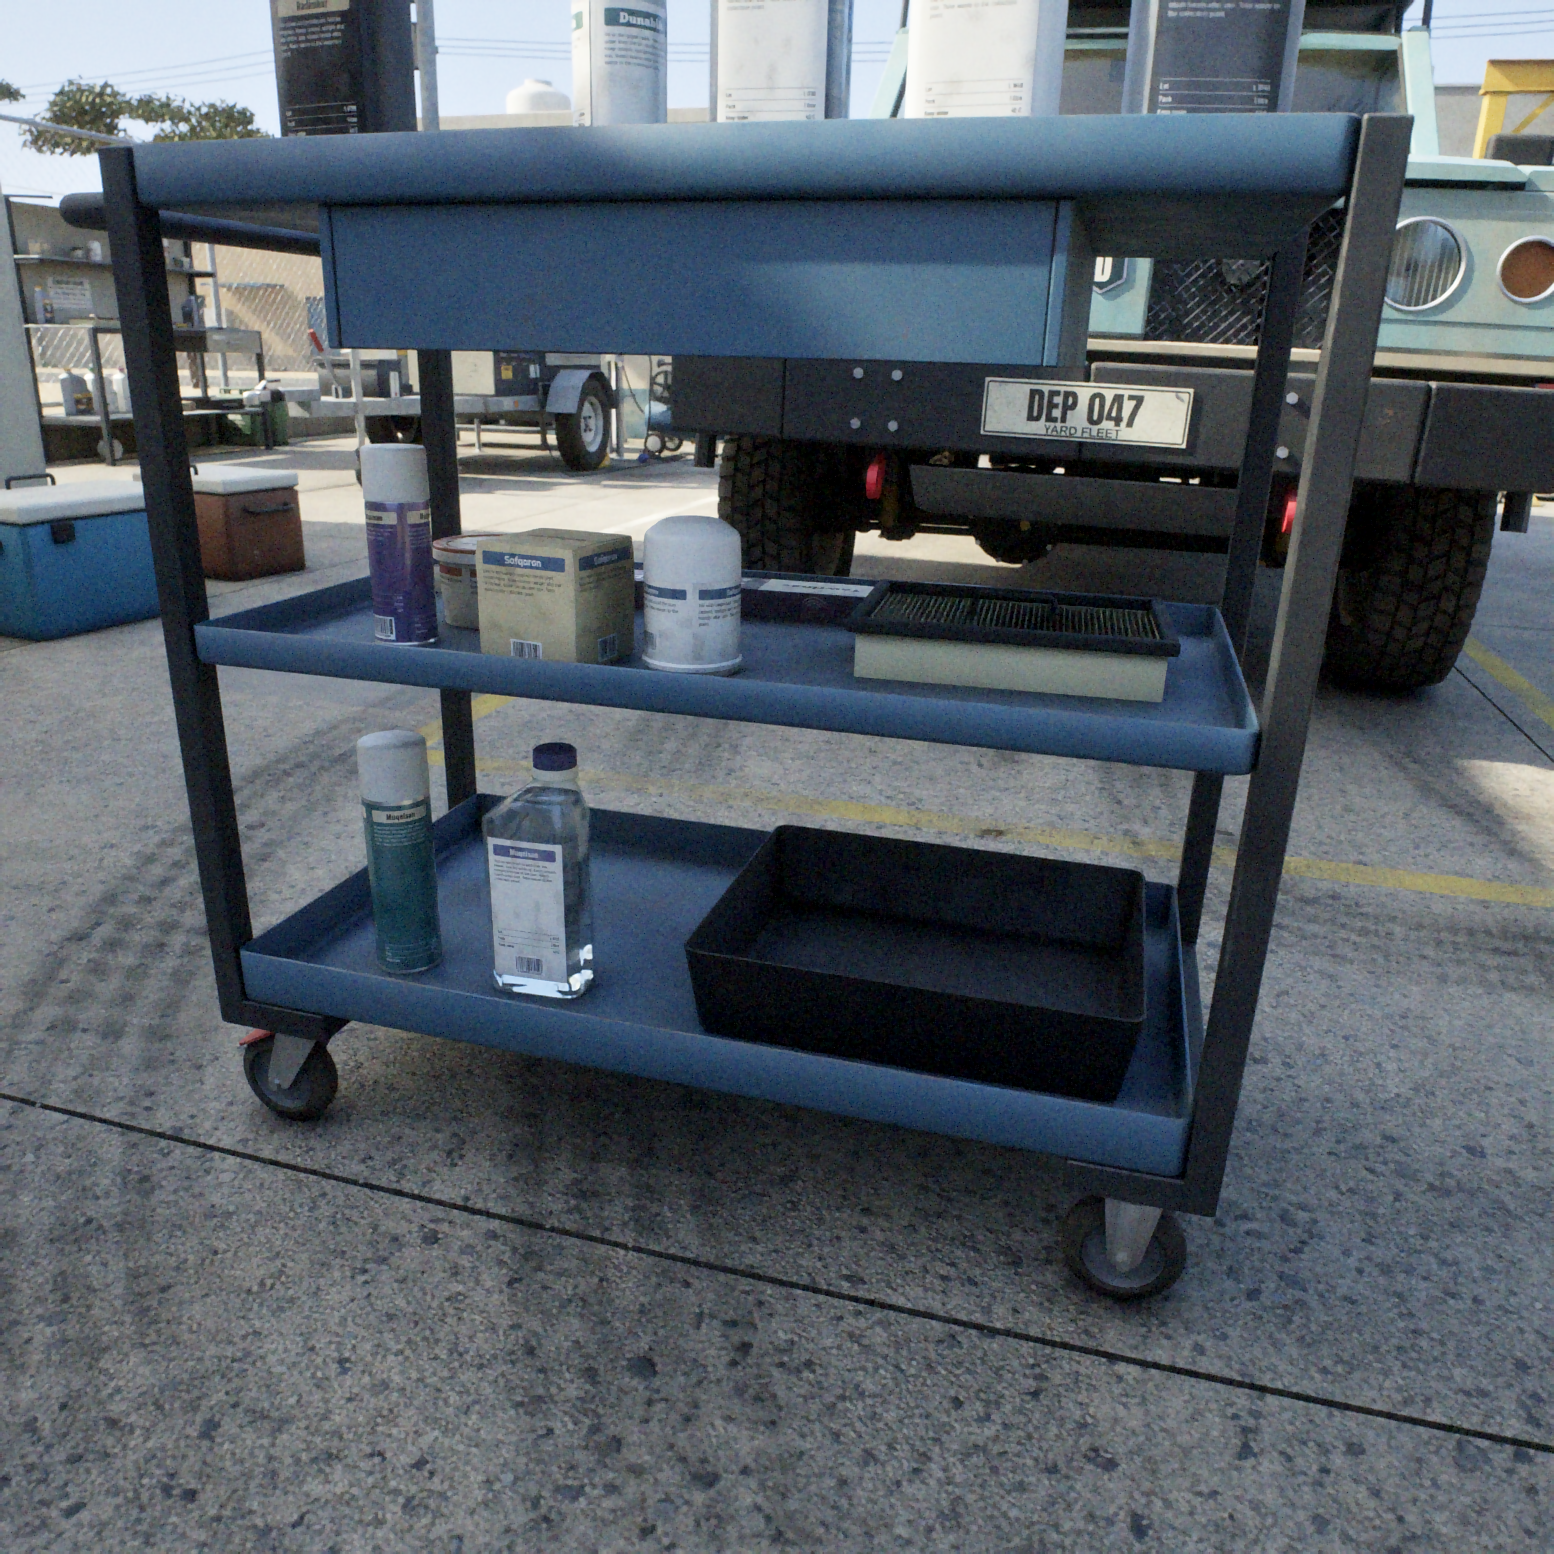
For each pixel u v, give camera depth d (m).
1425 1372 0.946
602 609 1.007
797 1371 0.937
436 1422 0.881
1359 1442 0.882
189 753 1.047
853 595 1.206
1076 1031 0.976
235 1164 1.154
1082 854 1.948
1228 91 0.744
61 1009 1.411
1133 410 2.310
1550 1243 1.092
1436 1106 1.298
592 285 0.828
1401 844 2.025
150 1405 0.885
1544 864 1.957
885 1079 0.956
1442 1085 1.337
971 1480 0.847
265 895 1.722
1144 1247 0.977
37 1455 0.839
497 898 1.113
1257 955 0.838
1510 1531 0.812
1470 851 2.003
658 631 0.985
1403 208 2.156
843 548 3.577
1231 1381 0.940
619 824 1.479
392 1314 0.980
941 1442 0.877
